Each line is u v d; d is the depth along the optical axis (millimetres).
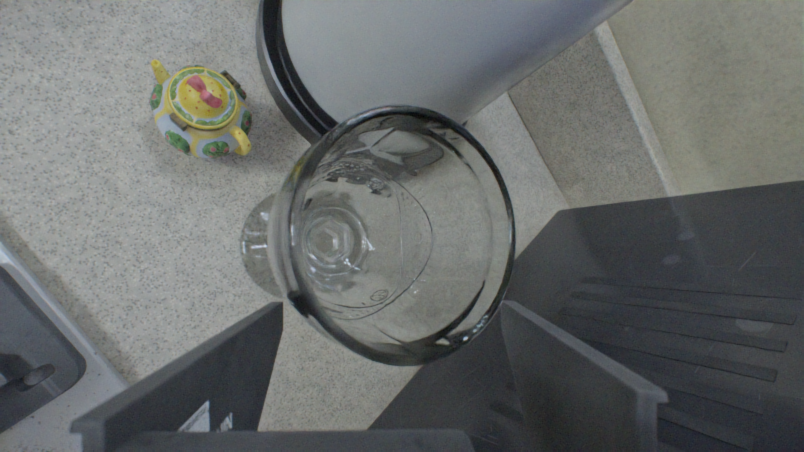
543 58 171
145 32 220
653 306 202
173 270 220
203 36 235
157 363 213
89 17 207
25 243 189
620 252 257
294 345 251
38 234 192
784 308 161
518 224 361
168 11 226
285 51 230
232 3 245
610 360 71
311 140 257
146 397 57
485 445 191
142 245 213
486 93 195
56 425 184
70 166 200
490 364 239
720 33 242
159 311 215
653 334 188
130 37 216
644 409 57
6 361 169
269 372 114
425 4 145
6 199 187
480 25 145
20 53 193
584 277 257
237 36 245
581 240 298
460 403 226
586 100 311
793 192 213
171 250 220
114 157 209
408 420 240
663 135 305
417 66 174
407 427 235
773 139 256
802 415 128
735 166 282
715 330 171
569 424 80
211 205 232
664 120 297
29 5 195
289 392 248
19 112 191
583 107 317
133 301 210
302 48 211
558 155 366
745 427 134
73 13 204
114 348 204
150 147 218
